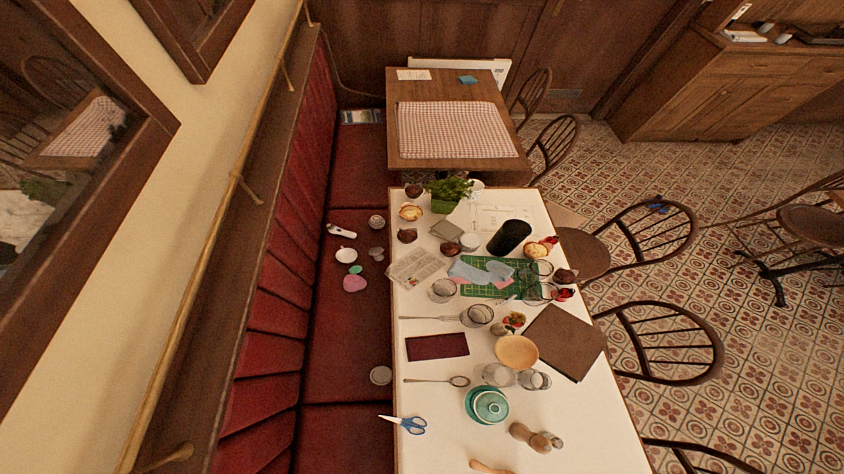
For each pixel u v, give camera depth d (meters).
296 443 1.032
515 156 1.450
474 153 1.443
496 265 1.096
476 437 0.802
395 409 0.830
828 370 1.646
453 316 0.987
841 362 1.674
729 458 0.786
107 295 0.497
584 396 0.869
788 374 1.625
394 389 0.858
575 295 1.049
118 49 0.531
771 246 2.115
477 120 1.595
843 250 2.123
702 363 0.883
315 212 1.413
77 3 0.463
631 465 0.782
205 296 0.718
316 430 1.025
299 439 1.019
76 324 0.447
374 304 1.288
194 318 0.676
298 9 1.348
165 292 0.623
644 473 0.774
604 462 0.783
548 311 1.009
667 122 2.453
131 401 0.536
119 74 0.489
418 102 1.611
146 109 0.542
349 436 1.017
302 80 1.279
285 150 1.027
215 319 0.693
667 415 1.488
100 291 0.485
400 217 1.210
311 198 1.327
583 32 2.177
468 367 0.900
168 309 0.630
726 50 1.850
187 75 0.696
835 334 1.766
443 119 1.586
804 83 2.137
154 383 0.488
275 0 1.296
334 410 1.064
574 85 2.609
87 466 0.457
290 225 1.043
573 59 2.376
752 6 1.948
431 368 0.894
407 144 1.459
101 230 0.451
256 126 0.878
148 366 0.575
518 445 0.796
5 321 0.338
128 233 0.540
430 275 1.068
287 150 1.032
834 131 2.960
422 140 1.482
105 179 0.463
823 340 1.742
